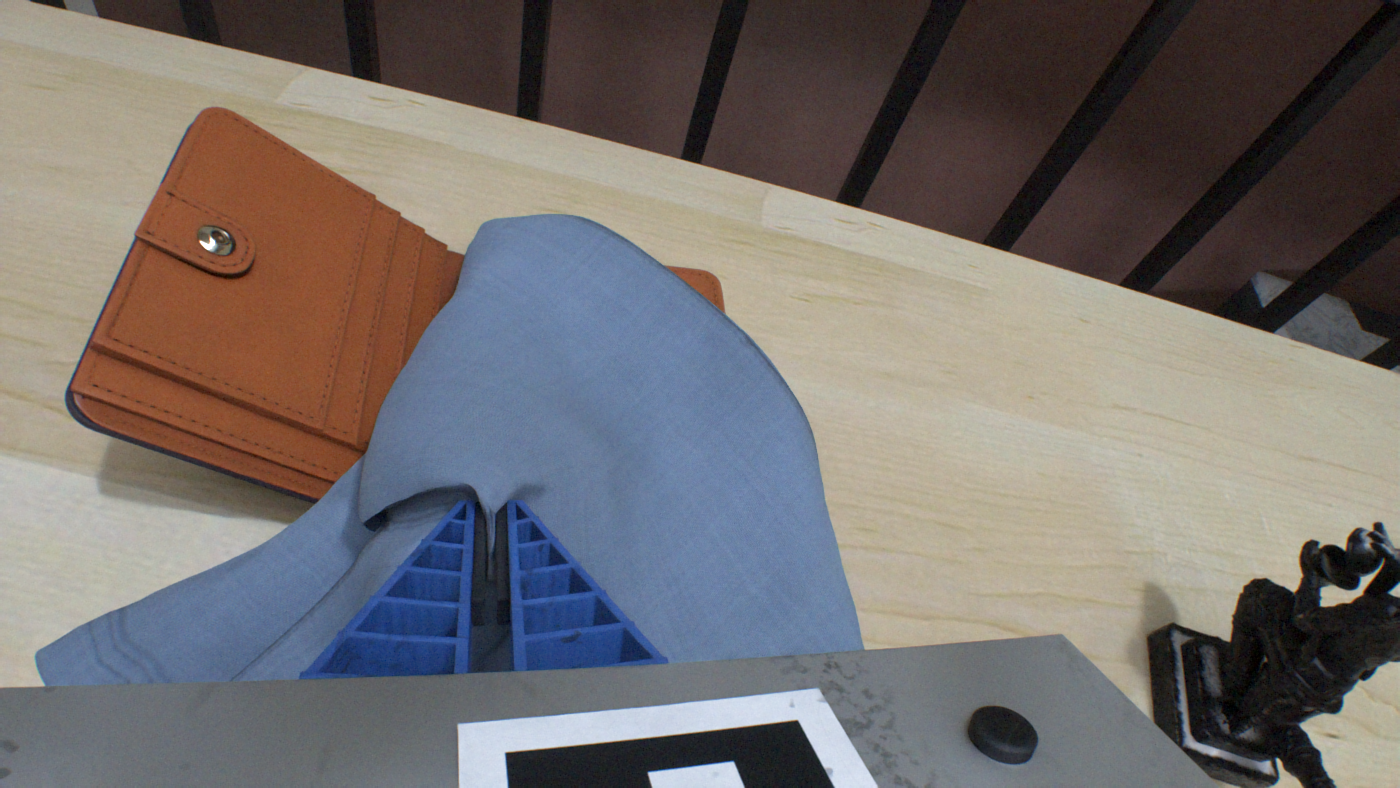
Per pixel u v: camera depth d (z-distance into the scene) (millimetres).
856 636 205
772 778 61
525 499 158
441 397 170
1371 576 289
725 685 71
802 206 335
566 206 303
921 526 254
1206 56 1454
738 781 60
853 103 1669
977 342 311
